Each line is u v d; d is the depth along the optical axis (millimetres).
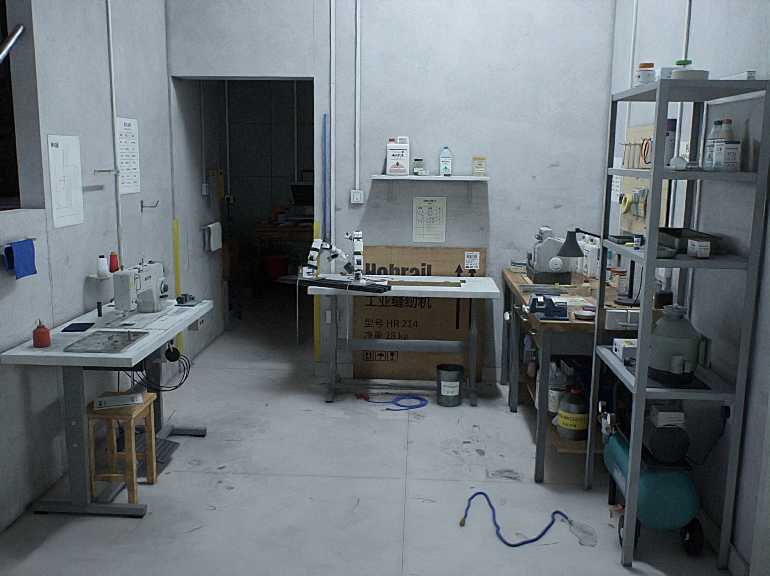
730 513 2827
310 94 8428
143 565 2850
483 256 5084
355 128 4986
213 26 4914
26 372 3252
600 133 4915
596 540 3080
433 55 4879
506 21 4819
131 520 3197
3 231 3048
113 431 3512
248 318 7142
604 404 3309
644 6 4150
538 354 4992
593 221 5019
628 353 3179
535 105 4903
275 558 2912
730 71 2978
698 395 2756
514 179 4995
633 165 4128
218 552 2950
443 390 4681
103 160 3999
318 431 4252
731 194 2943
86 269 3821
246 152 8578
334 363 4953
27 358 3003
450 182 5019
